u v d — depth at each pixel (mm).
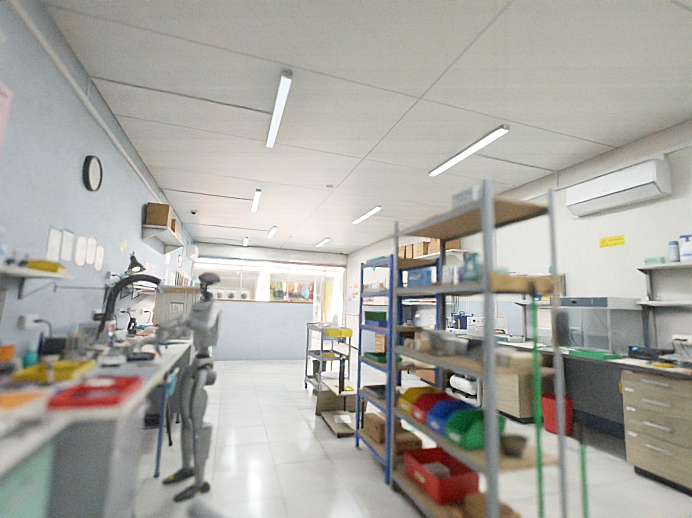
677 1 1757
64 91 2202
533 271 4159
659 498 2133
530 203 1576
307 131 3224
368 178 4369
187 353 3197
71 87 2282
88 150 2609
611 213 3340
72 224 2445
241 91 2641
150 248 4752
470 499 1630
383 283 8219
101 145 2842
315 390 4470
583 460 1352
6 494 771
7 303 1800
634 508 2014
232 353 6477
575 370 3570
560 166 3810
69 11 1948
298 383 4823
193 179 4628
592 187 3335
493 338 1423
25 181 1873
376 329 2511
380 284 8176
